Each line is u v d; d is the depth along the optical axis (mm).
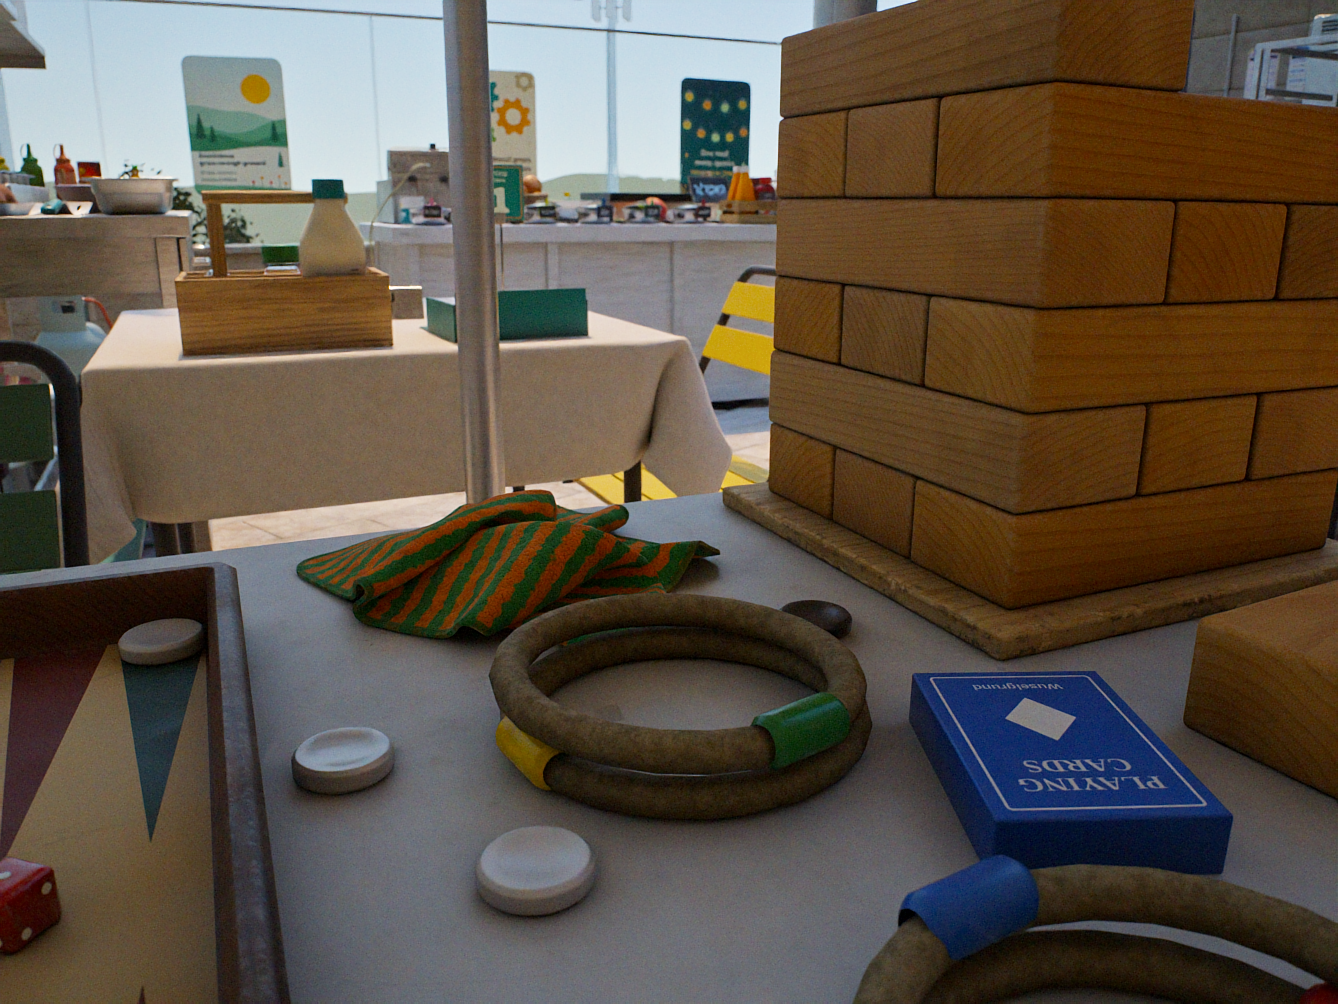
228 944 211
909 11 451
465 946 254
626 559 460
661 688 392
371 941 255
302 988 239
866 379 511
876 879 281
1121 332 423
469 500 971
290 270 1353
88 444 1105
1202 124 414
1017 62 396
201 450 1165
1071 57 380
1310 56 3956
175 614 421
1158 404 445
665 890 276
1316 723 319
